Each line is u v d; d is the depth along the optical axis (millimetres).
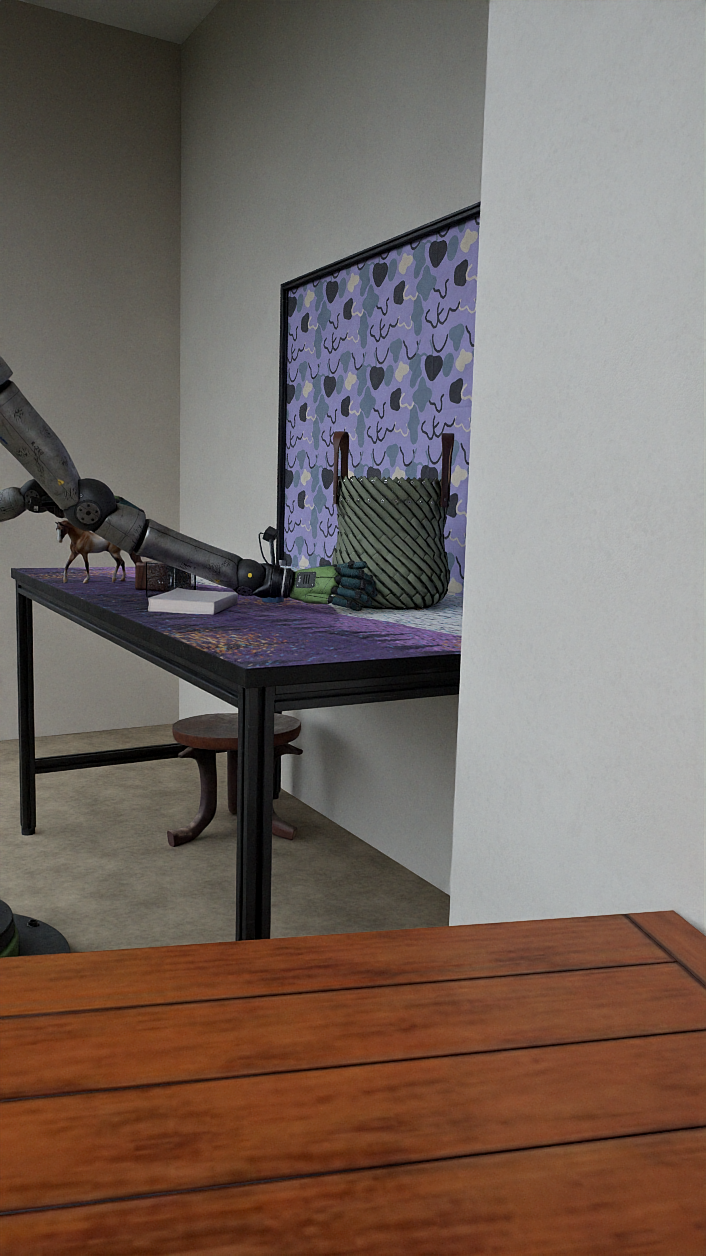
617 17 990
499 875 1223
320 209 2867
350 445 2687
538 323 1114
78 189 3677
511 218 1148
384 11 2519
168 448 3987
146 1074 671
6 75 3501
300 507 2976
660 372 961
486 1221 543
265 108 3163
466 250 2184
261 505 3326
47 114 3587
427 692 1418
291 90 2997
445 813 2435
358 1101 647
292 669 1290
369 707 2743
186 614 1792
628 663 1015
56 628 3853
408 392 2418
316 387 2850
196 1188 562
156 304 3884
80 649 3913
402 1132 617
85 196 3693
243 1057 694
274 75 3095
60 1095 646
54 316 3693
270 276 3185
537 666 1142
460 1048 713
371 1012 759
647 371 975
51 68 3573
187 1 3463
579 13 1036
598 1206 557
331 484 2794
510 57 1137
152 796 3160
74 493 1685
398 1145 604
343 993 787
